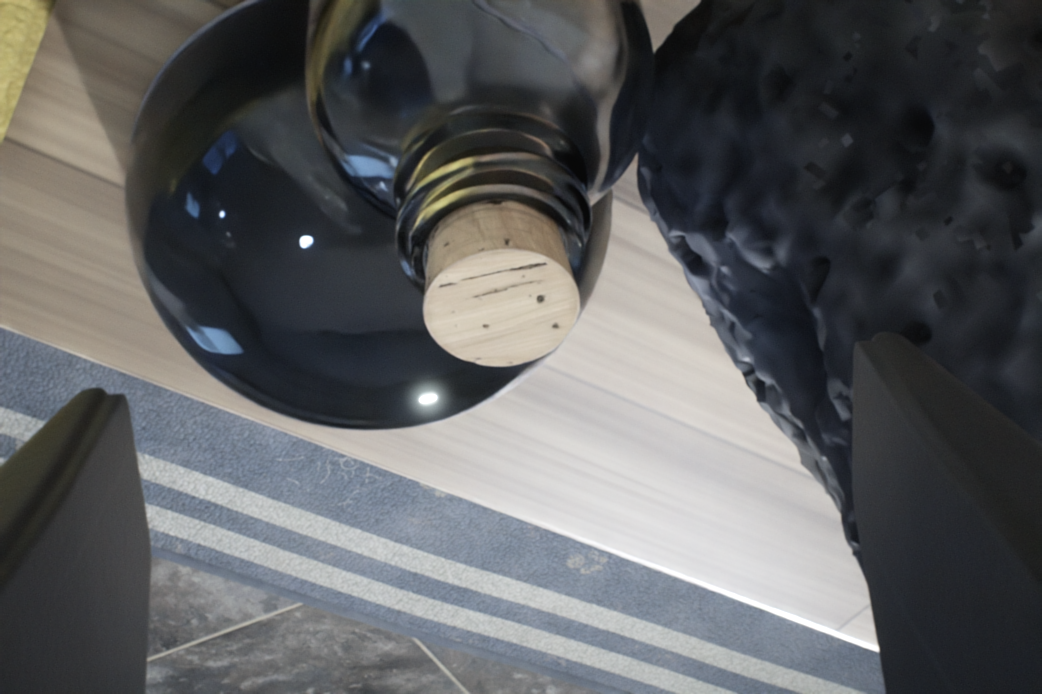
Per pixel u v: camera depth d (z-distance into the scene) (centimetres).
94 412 9.3
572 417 30.9
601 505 32.8
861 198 18.2
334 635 168.2
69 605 8.3
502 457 31.6
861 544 9.9
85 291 27.9
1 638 7.3
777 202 19.1
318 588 161.8
